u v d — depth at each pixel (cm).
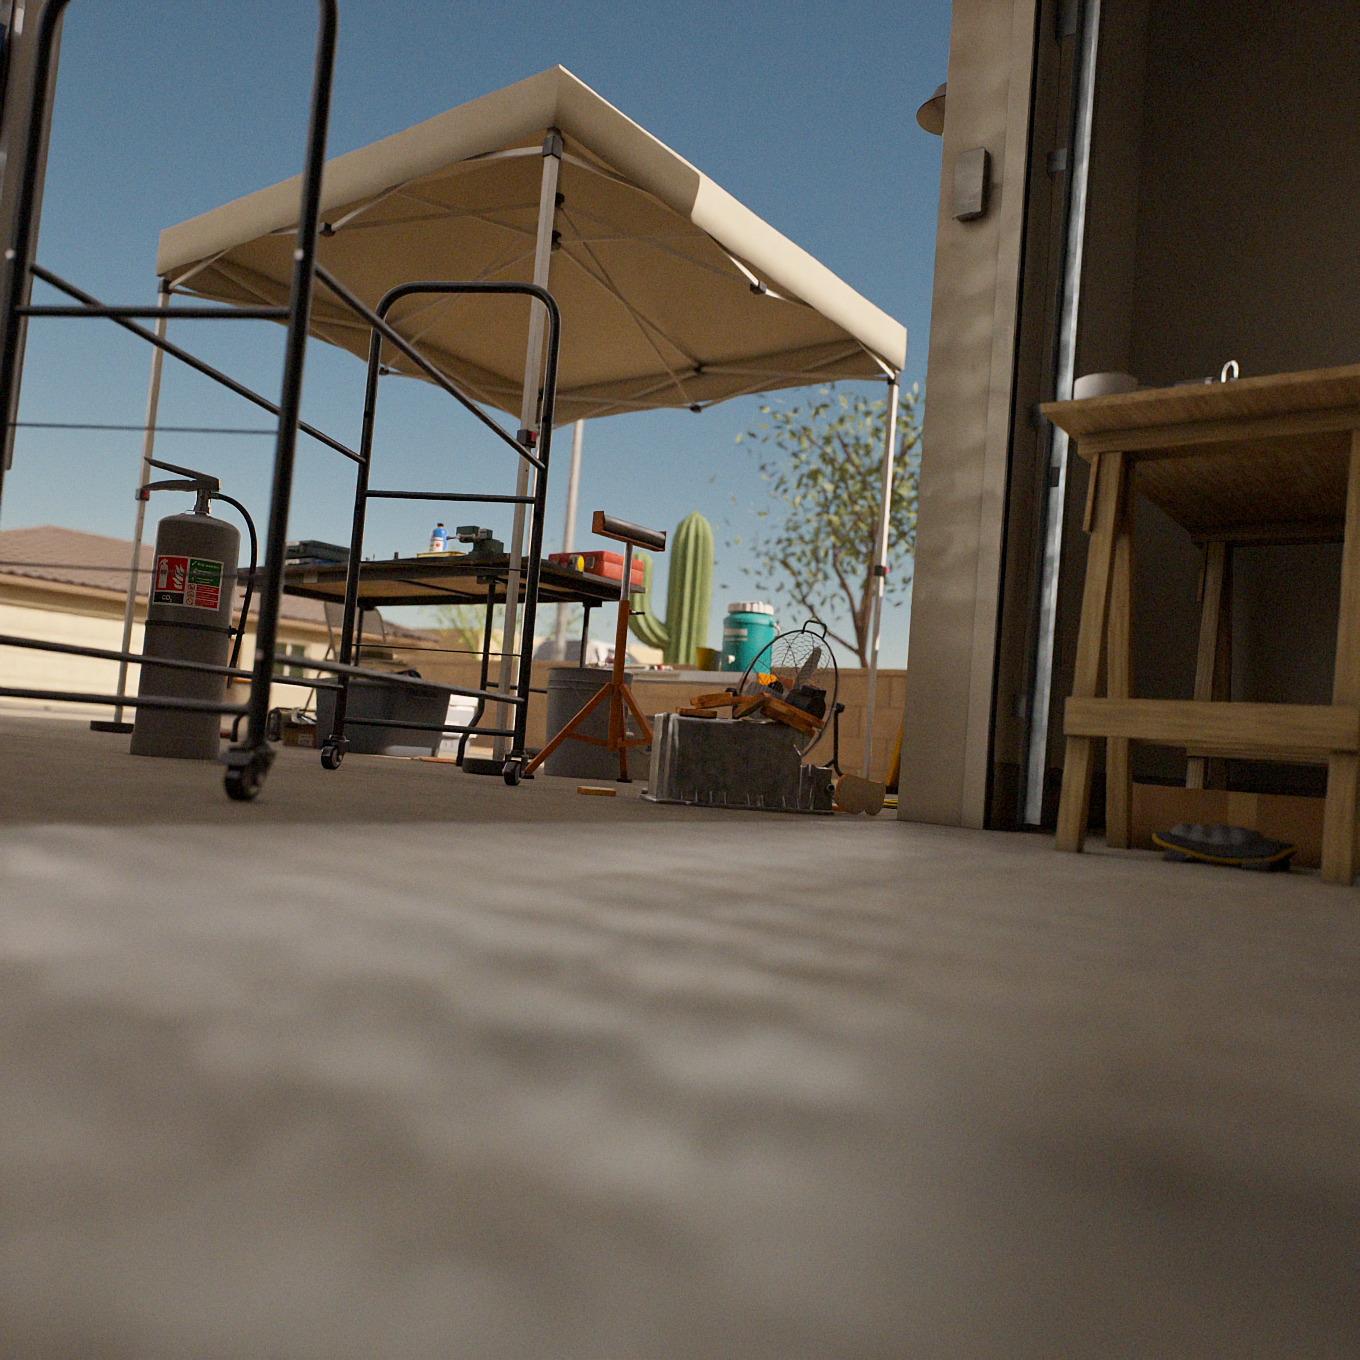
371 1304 23.7
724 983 59.6
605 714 377.3
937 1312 25.3
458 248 554.8
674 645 1099.0
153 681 281.6
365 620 627.4
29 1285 23.3
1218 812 211.9
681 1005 53.6
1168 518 308.1
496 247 563.3
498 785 272.3
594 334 620.4
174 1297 23.3
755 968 64.5
